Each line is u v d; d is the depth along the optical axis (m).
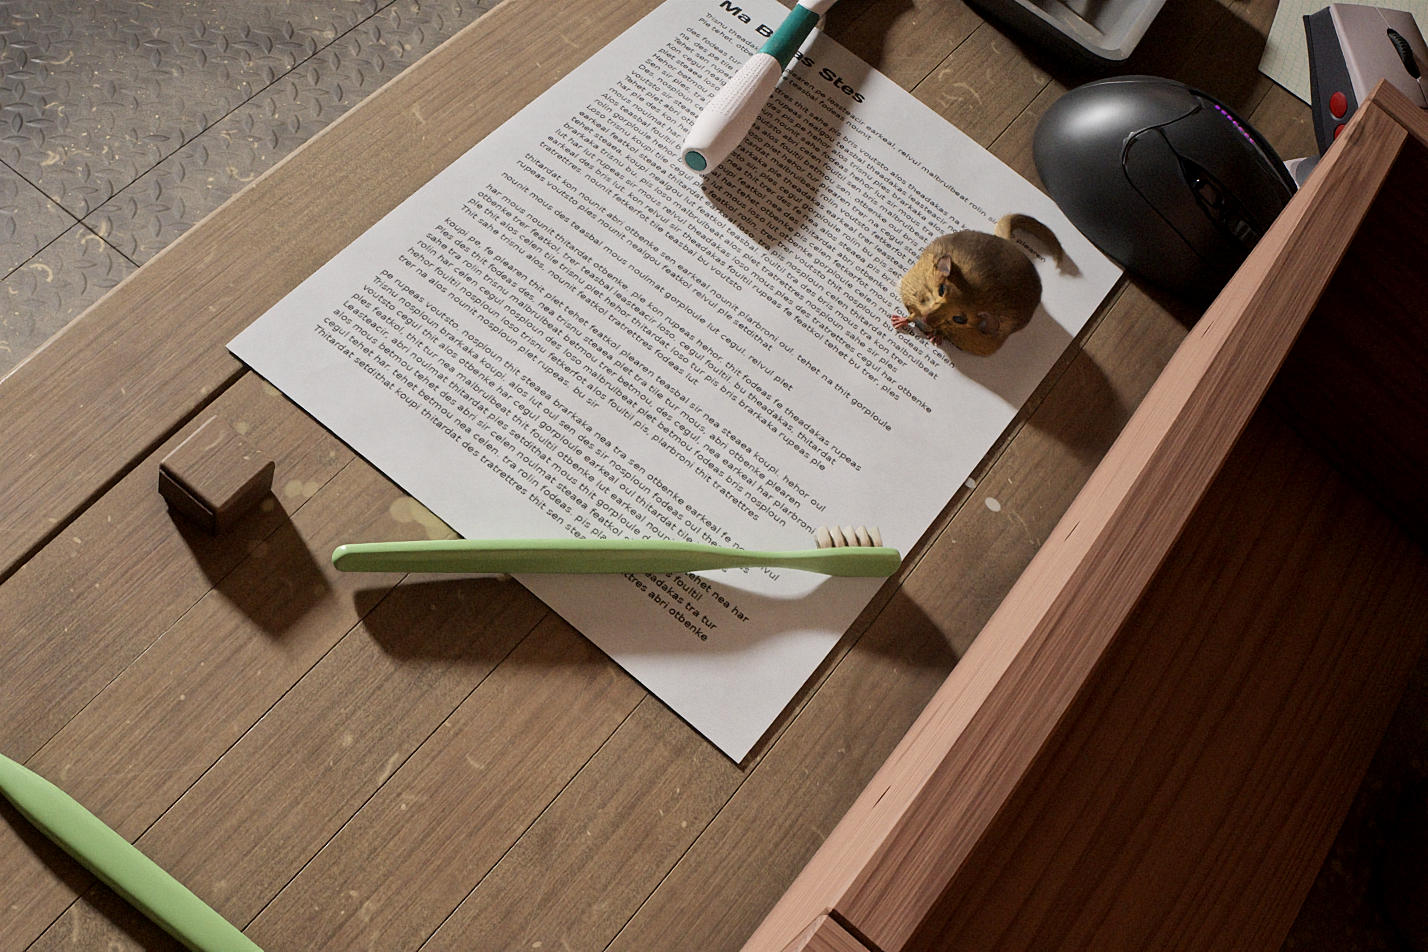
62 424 0.547
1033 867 0.503
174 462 0.527
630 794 0.517
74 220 1.683
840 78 0.660
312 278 0.581
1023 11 0.671
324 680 0.520
